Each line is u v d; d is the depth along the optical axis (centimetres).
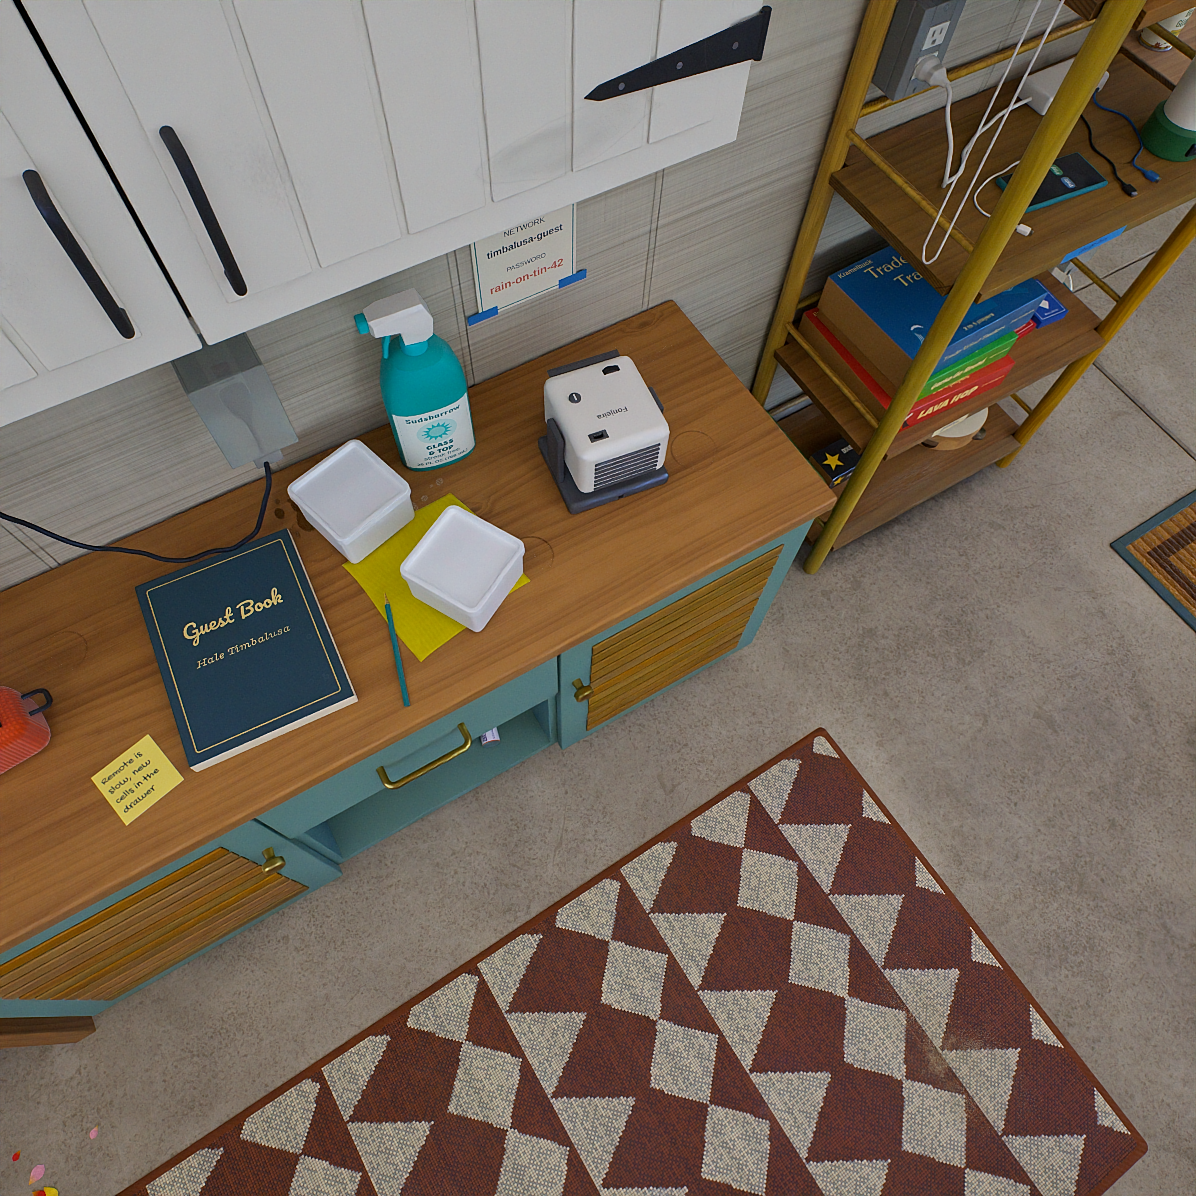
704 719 170.9
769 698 173.2
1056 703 174.4
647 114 78.0
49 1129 137.9
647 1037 145.6
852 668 176.5
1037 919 156.0
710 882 156.9
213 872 110.7
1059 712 173.6
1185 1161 140.2
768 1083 143.1
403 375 100.8
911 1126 141.0
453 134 68.8
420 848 158.6
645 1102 141.5
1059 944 154.3
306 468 118.3
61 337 65.1
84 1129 138.1
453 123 68.0
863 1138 140.1
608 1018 146.7
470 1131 139.0
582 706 140.0
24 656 105.3
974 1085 143.8
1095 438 203.9
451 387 105.4
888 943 153.2
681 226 122.1
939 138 127.8
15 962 99.4
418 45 61.5
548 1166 137.2
